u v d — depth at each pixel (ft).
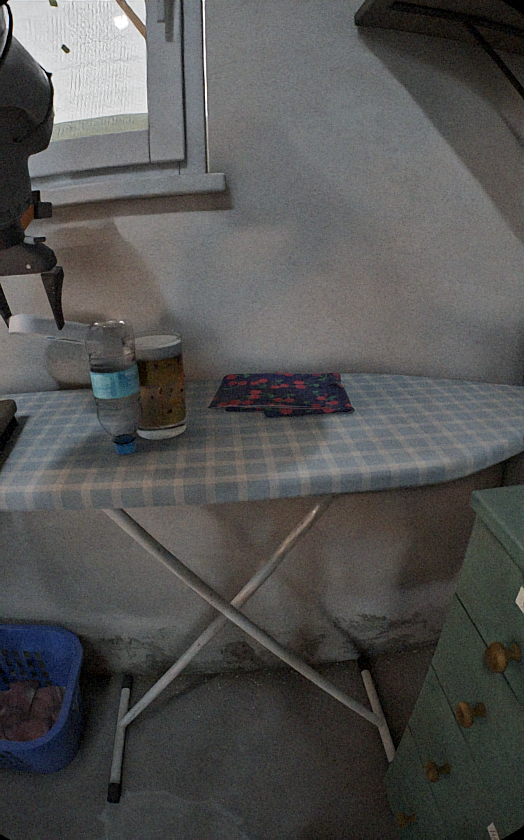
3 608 3.436
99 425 2.108
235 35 1.973
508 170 2.355
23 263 1.738
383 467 1.674
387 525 3.347
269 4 1.904
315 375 2.546
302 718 3.440
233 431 2.004
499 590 1.436
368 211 2.432
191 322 2.621
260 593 3.523
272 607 3.601
